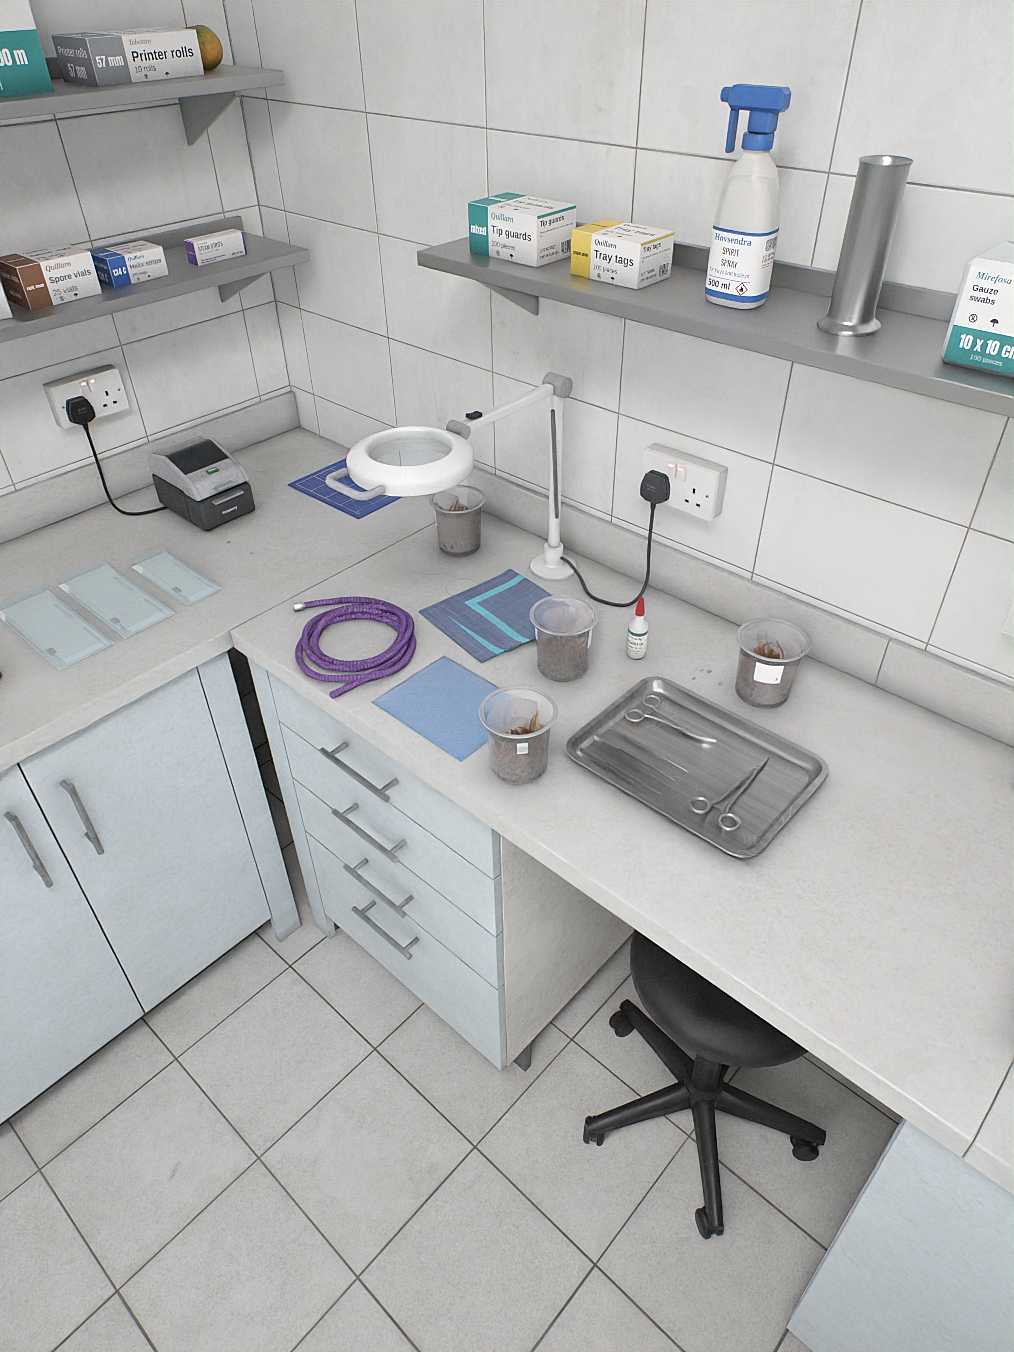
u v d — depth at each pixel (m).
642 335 1.440
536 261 1.324
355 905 1.893
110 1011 1.803
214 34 1.615
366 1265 1.609
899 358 1.019
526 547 1.785
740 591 1.530
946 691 1.353
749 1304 1.553
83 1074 1.890
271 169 1.865
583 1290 1.573
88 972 1.713
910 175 1.076
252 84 1.593
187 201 1.833
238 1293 1.579
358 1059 1.904
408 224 1.674
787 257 1.222
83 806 1.489
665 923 1.097
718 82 1.175
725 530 1.513
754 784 1.273
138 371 1.907
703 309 1.166
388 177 1.652
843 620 1.425
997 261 0.925
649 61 1.223
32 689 1.467
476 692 1.438
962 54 0.987
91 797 1.545
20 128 1.570
